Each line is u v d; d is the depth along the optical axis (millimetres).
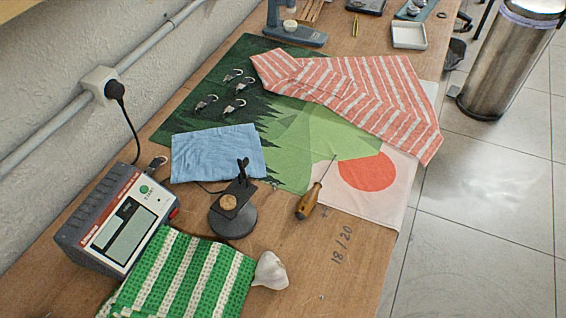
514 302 1579
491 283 1628
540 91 2454
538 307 1568
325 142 931
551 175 2014
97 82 733
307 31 1214
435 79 1100
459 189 1942
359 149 919
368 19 1299
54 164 745
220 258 697
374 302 686
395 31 1248
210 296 652
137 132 954
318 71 1069
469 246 1738
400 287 1608
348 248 753
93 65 758
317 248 751
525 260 1700
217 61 1129
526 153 2112
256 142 919
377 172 875
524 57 1934
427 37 1237
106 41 769
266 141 928
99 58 766
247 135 933
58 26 660
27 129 667
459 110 2321
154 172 861
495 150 2118
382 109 982
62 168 767
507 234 1782
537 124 2259
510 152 2111
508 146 2140
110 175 731
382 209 812
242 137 929
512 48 1916
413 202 1884
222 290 667
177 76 1039
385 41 1217
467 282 1629
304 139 936
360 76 1092
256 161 882
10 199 679
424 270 1659
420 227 1795
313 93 1010
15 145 655
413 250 1718
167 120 966
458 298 1584
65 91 715
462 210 1861
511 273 1659
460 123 2249
